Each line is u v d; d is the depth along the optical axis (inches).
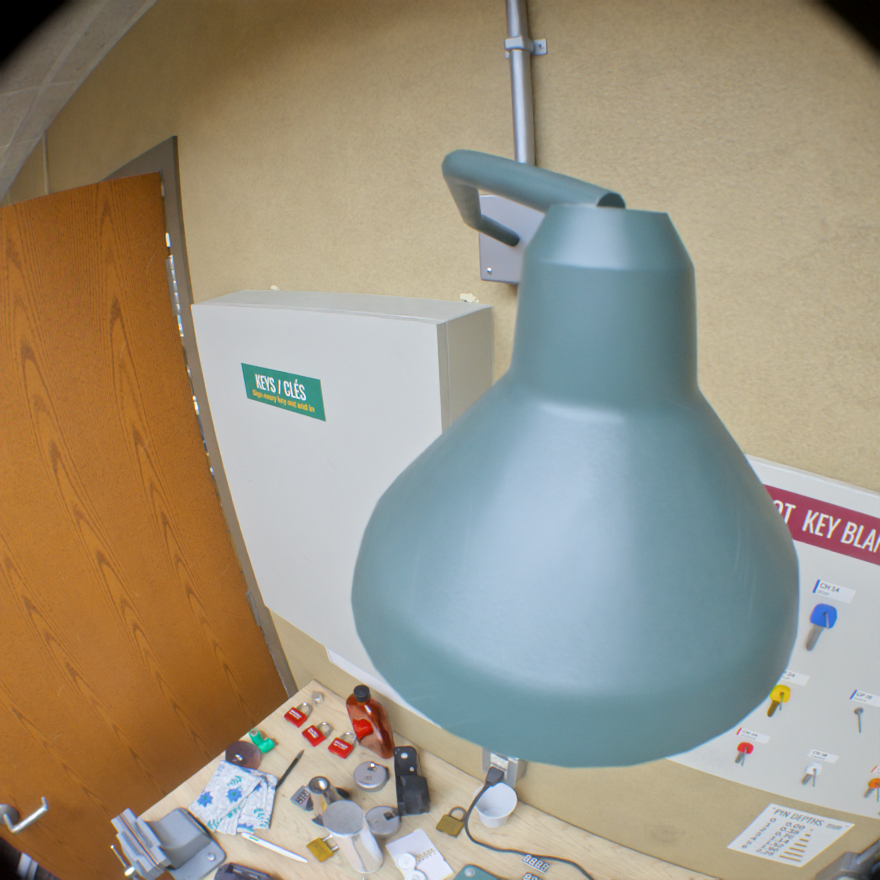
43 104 35.04
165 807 32.49
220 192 26.84
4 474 25.21
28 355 25.22
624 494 4.73
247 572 44.65
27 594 27.56
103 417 31.23
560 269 4.70
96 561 32.54
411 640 5.19
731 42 10.29
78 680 31.67
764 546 4.96
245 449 28.64
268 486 28.65
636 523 4.64
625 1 11.39
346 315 19.60
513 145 16.37
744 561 4.72
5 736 25.33
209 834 30.96
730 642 4.40
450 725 4.89
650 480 4.75
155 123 28.38
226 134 24.56
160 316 33.24
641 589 4.48
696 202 13.70
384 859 30.50
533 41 13.84
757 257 13.28
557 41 13.46
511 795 32.76
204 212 28.53
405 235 20.80
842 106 9.22
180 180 28.90
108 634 34.03
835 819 17.95
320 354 21.41
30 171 53.07
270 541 31.43
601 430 4.92
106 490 32.51
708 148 12.62
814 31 8.39
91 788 32.43
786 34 9.04
